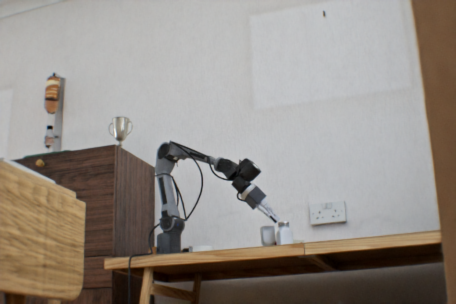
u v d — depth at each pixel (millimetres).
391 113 2664
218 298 2687
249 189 2184
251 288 2651
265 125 2848
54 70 3369
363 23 2829
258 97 2900
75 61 3336
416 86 2659
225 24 3078
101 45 3306
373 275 2495
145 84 3135
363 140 2672
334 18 2886
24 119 3343
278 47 2941
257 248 2097
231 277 2643
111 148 2618
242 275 2629
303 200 2686
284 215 2695
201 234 2800
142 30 3241
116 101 3166
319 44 2873
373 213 2568
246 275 2624
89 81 3263
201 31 3114
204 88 3012
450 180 316
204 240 2787
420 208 2508
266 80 2912
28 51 3479
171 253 2198
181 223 2320
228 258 2121
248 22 3036
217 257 2135
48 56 3415
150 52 3182
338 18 2879
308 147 2747
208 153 2904
